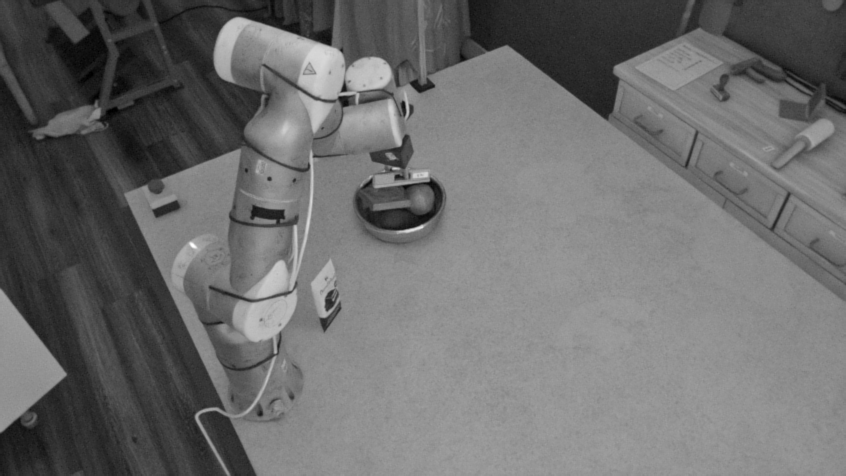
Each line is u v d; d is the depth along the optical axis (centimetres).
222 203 187.9
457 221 181.0
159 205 182.9
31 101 359.9
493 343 155.2
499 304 162.4
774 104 203.1
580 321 158.5
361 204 180.2
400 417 143.5
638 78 213.7
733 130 195.6
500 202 185.3
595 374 149.1
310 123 105.7
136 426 233.0
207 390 149.4
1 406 213.1
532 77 223.5
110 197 309.2
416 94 219.0
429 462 136.7
